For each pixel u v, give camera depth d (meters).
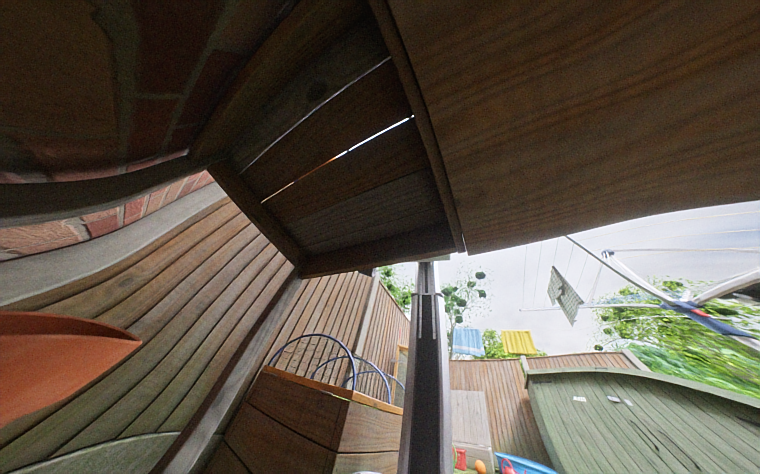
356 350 1.513
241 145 0.431
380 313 2.141
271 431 0.513
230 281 0.839
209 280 0.753
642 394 1.729
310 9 0.175
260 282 0.980
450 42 0.165
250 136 0.410
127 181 0.257
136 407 0.449
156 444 0.458
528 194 0.248
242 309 0.851
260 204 0.533
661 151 0.171
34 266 0.381
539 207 0.255
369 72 0.290
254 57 0.217
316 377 1.108
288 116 0.364
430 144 0.248
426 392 0.507
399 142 0.357
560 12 0.129
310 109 0.348
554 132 0.191
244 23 0.184
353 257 0.517
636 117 0.158
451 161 0.246
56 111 0.165
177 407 0.506
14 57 0.135
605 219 0.237
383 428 0.613
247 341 0.399
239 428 0.558
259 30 0.208
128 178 0.258
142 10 0.131
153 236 0.570
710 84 0.141
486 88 0.184
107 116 0.185
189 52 0.175
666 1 0.122
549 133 0.194
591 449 1.619
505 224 0.288
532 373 2.328
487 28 0.149
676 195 0.194
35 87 0.149
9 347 0.091
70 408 0.393
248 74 0.233
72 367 0.106
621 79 0.145
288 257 0.591
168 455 0.234
